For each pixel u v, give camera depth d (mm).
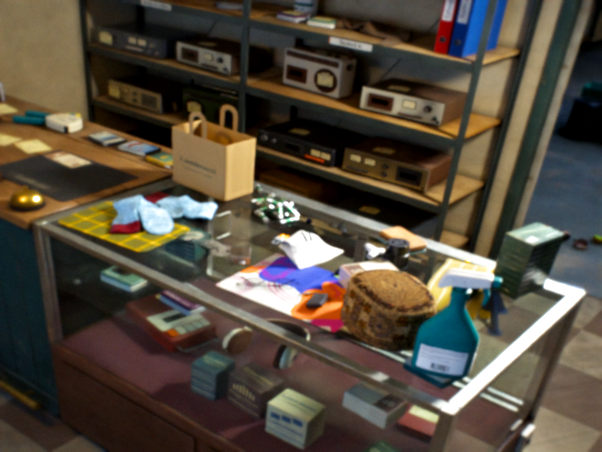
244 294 1608
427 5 3156
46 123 2510
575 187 4542
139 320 2178
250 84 3440
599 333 3070
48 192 2023
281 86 3441
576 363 2867
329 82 3289
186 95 3861
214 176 2020
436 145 3429
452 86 3251
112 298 2249
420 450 1799
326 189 3658
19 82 3805
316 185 3604
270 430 1815
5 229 1985
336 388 1995
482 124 3095
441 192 3213
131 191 2085
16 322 2218
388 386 1365
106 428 2130
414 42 2997
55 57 3900
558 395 2681
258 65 3642
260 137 3558
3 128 2470
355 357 2127
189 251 2156
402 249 1682
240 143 1975
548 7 2866
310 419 1727
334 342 2189
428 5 3153
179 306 1916
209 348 2124
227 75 3561
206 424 1837
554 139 5374
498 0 2820
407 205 3677
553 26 2886
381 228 1965
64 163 2217
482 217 3444
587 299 3318
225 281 1653
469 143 3324
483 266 1785
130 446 2090
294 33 3136
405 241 1703
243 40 3317
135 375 1993
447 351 1342
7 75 3736
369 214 3466
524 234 1611
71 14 3857
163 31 3899
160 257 2334
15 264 2058
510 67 3060
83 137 2438
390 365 2103
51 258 1946
